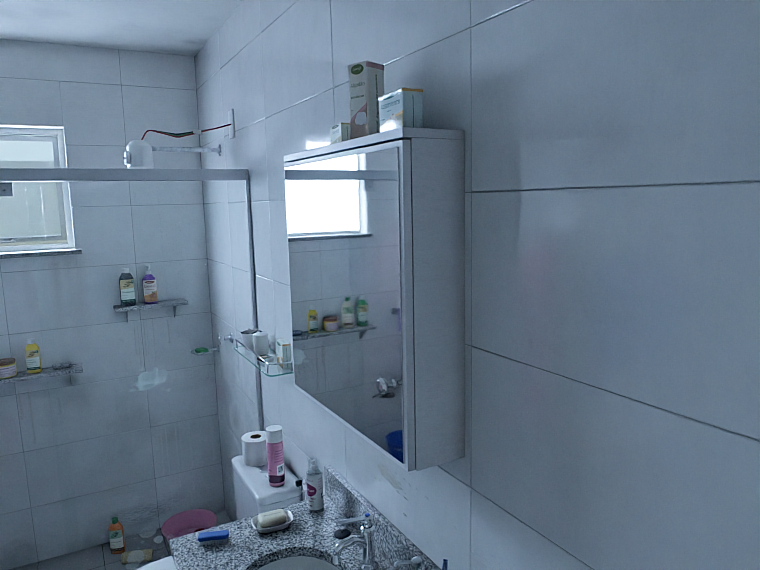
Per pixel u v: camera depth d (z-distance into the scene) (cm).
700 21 66.5
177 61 292.5
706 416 70.5
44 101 265.2
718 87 65.5
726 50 64.3
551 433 94.5
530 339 96.8
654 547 78.8
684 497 74.1
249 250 233.2
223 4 220.4
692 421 72.3
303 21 168.2
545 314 93.2
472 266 108.8
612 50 77.5
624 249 78.8
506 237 99.7
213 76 265.3
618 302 80.5
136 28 246.6
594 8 79.3
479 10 100.2
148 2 215.5
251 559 149.2
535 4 88.8
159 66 288.4
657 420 76.7
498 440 106.7
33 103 263.1
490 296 105.0
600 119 80.3
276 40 189.1
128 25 242.1
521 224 96.2
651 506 78.7
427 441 111.0
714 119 66.3
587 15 80.5
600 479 86.2
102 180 203.3
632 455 80.7
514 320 99.8
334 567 151.2
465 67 105.3
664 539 77.3
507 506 106.1
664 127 71.9
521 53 92.4
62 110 269.3
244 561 148.4
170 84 292.1
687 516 74.0
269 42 195.2
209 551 153.0
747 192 63.8
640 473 79.8
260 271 227.8
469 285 110.2
